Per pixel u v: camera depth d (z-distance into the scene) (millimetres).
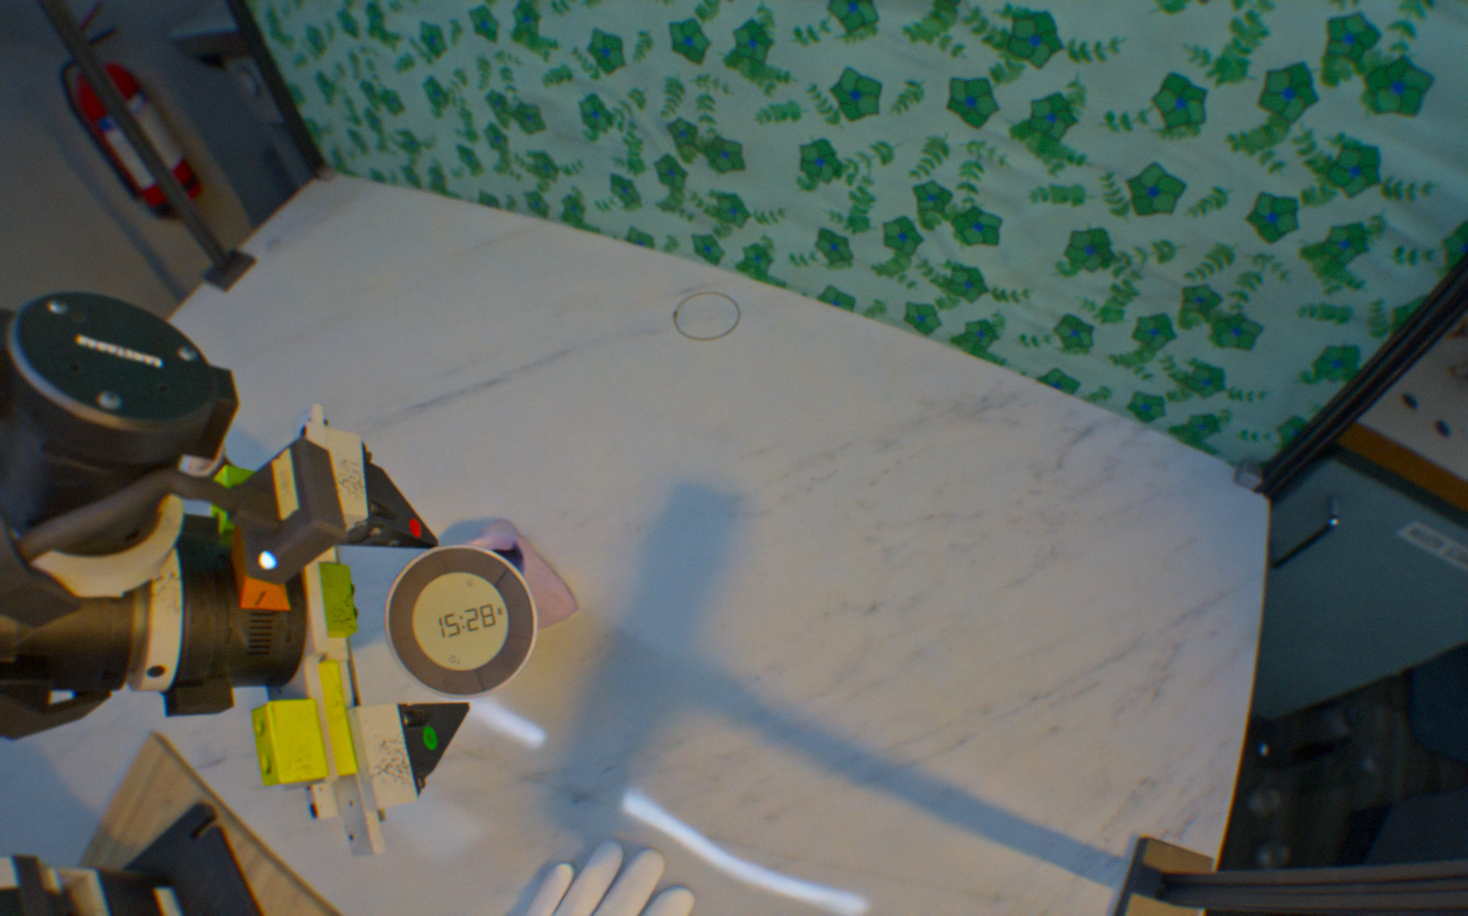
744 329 603
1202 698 425
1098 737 417
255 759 406
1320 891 218
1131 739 414
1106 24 305
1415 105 236
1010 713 429
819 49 405
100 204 1080
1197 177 351
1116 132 357
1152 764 404
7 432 104
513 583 328
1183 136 335
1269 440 480
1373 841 885
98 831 348
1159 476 521
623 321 612
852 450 537
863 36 384
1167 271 418
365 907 359
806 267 590
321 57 594
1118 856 374
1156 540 491
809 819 399
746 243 598
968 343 575
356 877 369
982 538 496
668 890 366
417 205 728
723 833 395
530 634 327
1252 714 1092
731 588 480
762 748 423
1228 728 412
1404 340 329
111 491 124
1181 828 379
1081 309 485
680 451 538
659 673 449
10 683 116
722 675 448
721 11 407
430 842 385
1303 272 356
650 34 445
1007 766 411
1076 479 521
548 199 661
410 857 379
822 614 469
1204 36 280
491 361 592
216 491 150
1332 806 1022
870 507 511
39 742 391
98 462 117
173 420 130
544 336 605
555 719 432
